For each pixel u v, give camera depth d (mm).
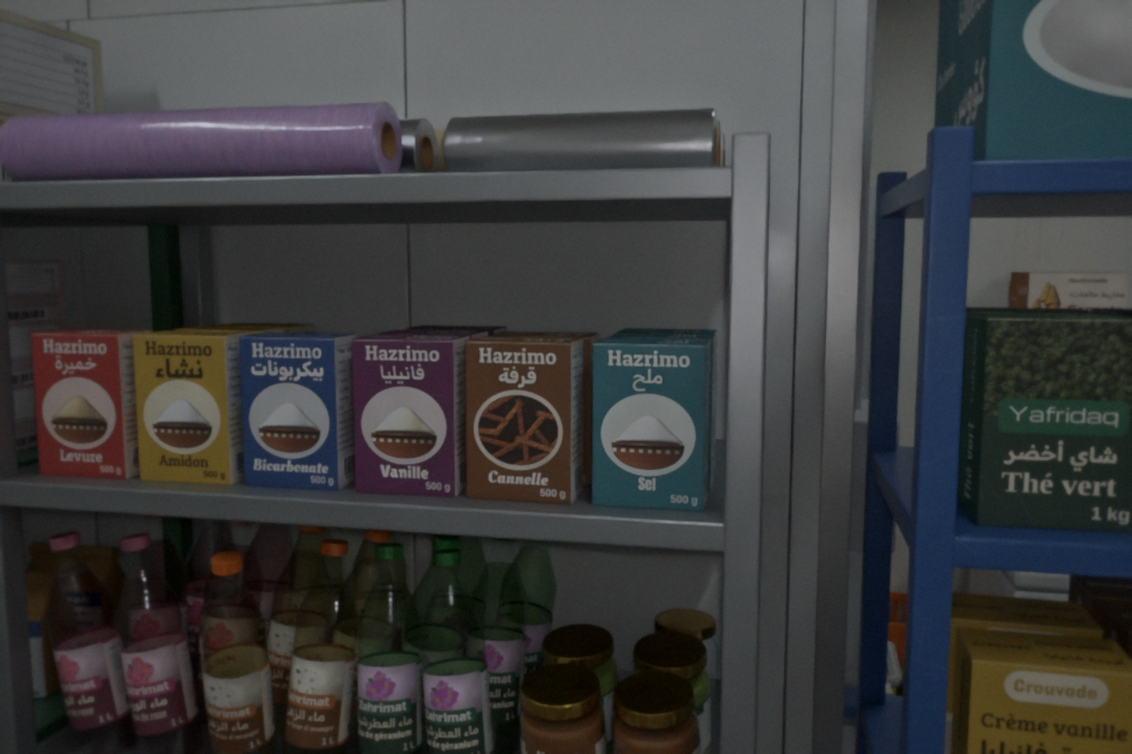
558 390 965
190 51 1467
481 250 1402
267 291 1485
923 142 3660
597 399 959
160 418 1070
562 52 1343
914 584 872
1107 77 835
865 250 1457
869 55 1423
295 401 1034
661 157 1007
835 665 1354
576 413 989
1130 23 826
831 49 1267
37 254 1568
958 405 846
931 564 866
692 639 1146
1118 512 871
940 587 867
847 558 1333
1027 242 3620
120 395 1078
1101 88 837
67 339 1084
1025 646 934
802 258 1305
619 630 1421
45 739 1242
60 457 1103
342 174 985
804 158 1290
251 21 1440
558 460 973
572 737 997
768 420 1338
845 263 1289
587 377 1039
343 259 1451
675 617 1300
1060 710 889
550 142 1028
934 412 851
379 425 1013
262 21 1436
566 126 1028
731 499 900
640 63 1321
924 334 847
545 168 1040
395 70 1399
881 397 1258
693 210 1062
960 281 834
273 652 1207
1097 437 867
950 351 842
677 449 947
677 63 1311
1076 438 871
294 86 1437
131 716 1146
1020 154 858
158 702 1126
